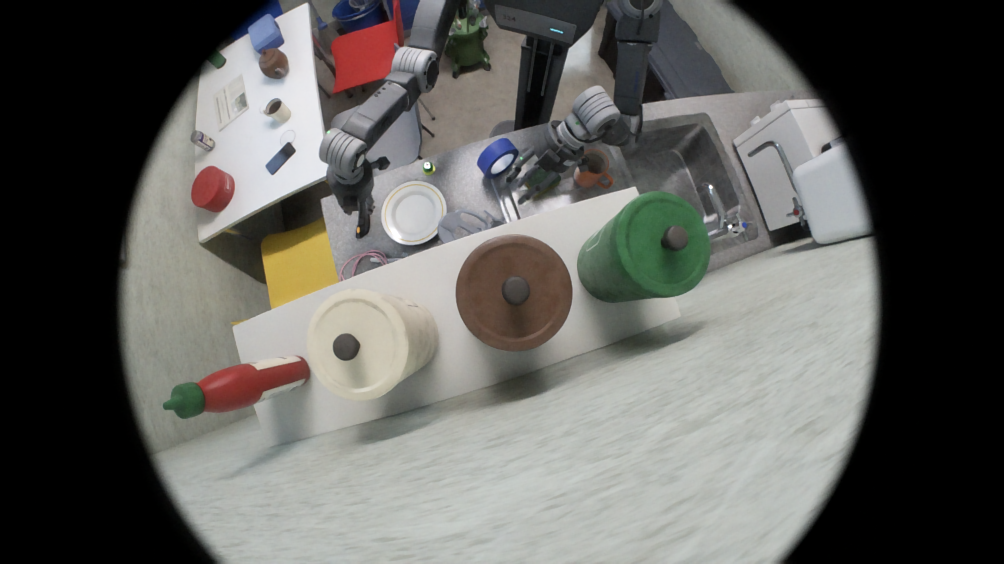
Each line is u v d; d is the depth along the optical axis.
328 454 0.273
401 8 1.549
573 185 0.850
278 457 0.304
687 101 0.860
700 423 0.128
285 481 0.218
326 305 0.245
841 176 0.361
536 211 0.846
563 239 0.385
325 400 0.377
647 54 0.567
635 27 0.508
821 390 0.101
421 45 0.555
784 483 0.070
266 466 0.276
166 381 0.743
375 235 0.838
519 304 0.246
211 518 0.158
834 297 0.194
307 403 0.376
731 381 0.154
